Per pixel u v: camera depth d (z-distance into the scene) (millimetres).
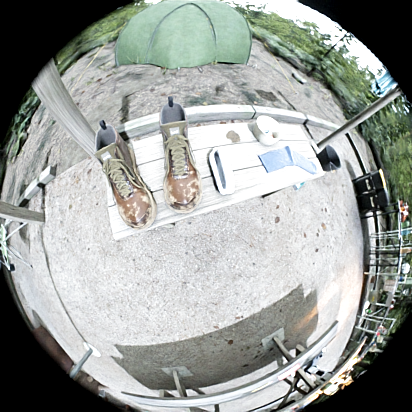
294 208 1012
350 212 1239
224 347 700
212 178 432
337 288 1006
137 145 403
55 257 543
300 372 325
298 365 341
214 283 797
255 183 460
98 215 717
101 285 632
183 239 811
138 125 771
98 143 246
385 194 806
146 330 632
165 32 585
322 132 1403
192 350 655
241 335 748
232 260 840
